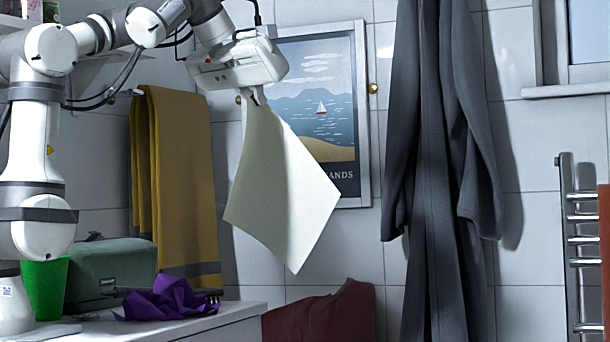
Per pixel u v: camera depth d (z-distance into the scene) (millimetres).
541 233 2000
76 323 1516
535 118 2008
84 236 1887
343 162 2166
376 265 2142
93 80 1944
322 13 2202
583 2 2090
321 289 2194
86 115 1912
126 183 2031
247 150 1612
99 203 1938
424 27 1955
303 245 1631
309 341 1903
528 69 2015
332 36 2180
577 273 1890
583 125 1969
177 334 1437
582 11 2090
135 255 1759
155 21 1416
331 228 2186
